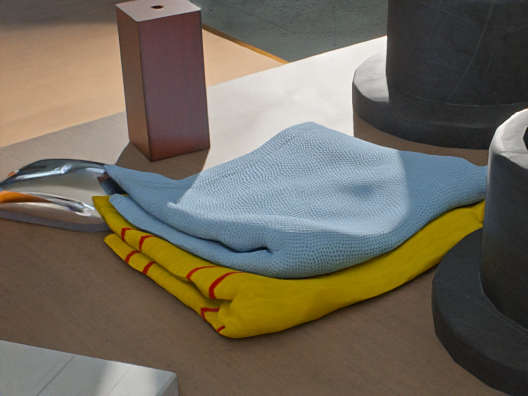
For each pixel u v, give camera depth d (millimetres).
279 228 656
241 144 864
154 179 777
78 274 699
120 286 687
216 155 847
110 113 1987
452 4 841
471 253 676
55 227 752
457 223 716
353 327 648
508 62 854
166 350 628
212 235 676
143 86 814
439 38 855
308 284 648
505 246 603
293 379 605
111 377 580
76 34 2353
